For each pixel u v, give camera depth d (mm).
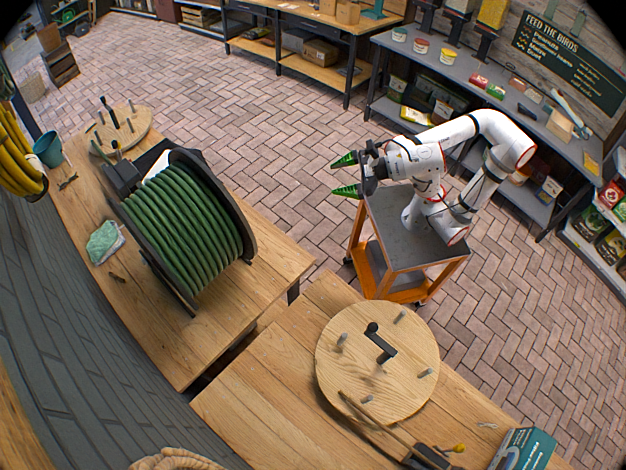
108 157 1428
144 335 1031
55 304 518
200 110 2798
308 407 953
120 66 3361
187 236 793
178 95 2932
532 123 1672
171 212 781
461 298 2006
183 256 794
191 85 3017
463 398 966
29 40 4978
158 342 1024
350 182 2411
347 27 2099
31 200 531
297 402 959
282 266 1177
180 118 2744
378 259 1751
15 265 421
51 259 696
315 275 2050
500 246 2212
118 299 1086
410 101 2654
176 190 798
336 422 932
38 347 332
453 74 1845
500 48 1926
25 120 2059
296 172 2438
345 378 953
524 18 1573
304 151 2548
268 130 2659
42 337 366
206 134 2630
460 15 1729
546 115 1756
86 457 247
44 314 430
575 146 1628
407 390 936
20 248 496
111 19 4538
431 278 2066
